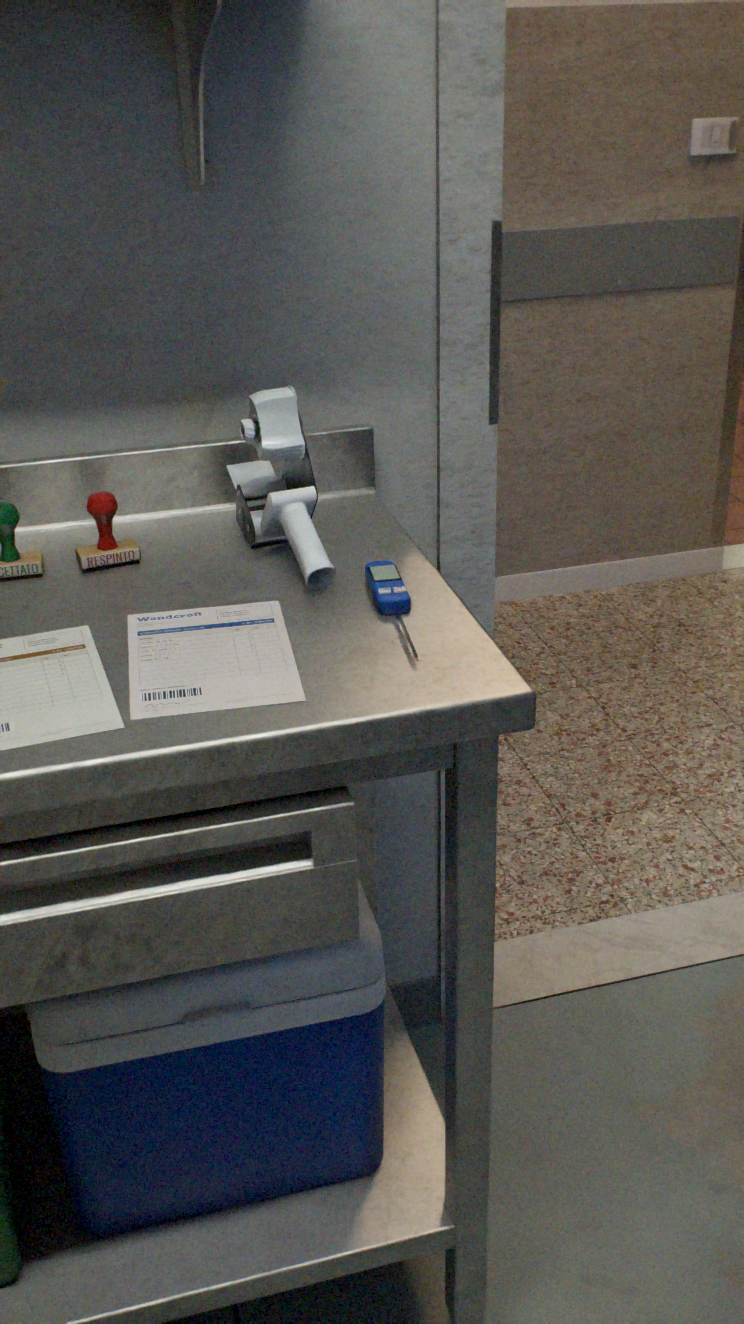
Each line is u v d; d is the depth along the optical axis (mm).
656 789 2610
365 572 1324
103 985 1143
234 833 1109
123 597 1308
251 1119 1409
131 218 1395
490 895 1236
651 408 3299
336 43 1374
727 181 3087
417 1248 1436
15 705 1110
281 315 1485
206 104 1360
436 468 1622
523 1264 1645
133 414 1489
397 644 1201
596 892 2318
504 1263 1647
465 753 1154
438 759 1159
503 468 3261
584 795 2596
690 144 3019
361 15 1368
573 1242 1673
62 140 1343
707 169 3060
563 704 2928
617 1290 1610
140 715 1090
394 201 1463
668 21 2885
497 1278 1628
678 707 2904
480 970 1275
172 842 1096
